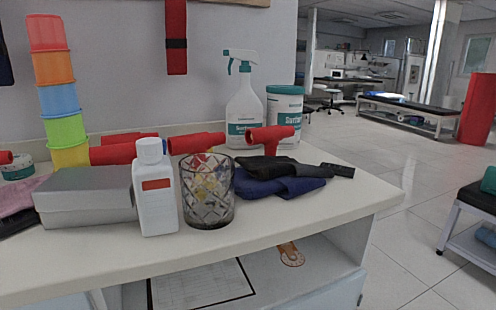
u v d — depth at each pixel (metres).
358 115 5.570
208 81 0.759
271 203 0.464
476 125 3.560
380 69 7.543
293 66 0.854
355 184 0.537
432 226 1.705
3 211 0.385
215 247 0.351
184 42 0.637
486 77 3.327
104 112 0.668
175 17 0.604
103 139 0.537
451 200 2.050
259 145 0.744
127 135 0.560
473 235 1.398
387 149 3.364
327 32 8.307
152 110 0.720
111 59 0.633
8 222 0.350
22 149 0.588
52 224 0.358
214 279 0.569
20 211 0.374
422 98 4.766
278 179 0.502
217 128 0.795
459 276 1.256
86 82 0.625
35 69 0.465
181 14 0.607
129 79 0.668
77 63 0.601
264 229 0.391
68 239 0.344
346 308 0.625
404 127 4.650
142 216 0.348
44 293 0.269
